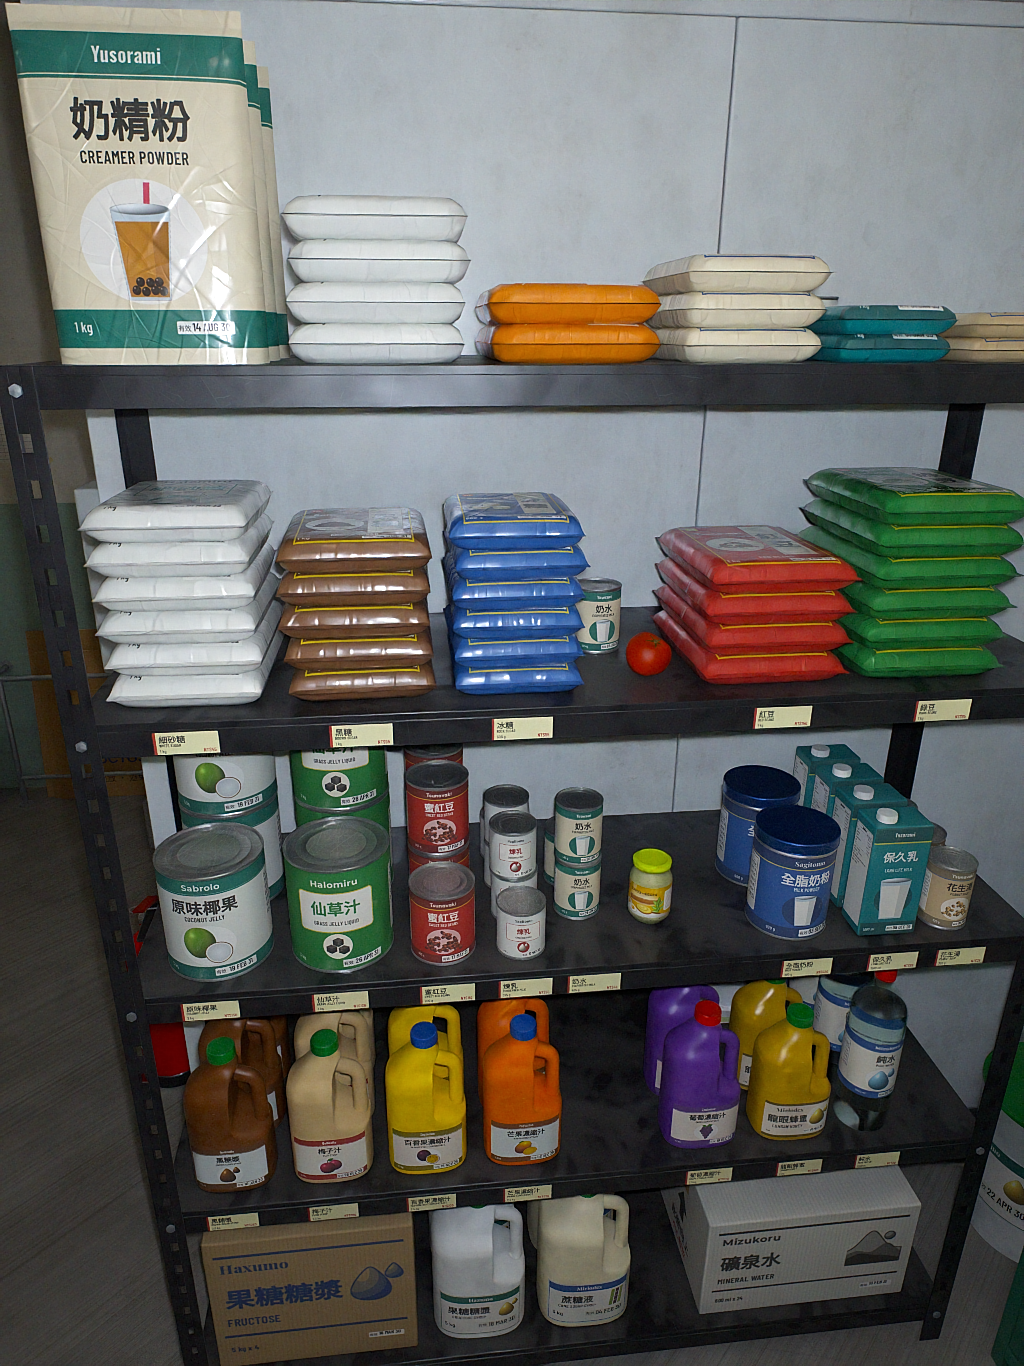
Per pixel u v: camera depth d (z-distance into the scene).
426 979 1.315
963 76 1.371
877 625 1.240
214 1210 1.434
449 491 1.515
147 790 1.653
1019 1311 1.637
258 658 1.151
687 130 1.357
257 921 1.319
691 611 1.294
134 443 1.419
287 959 1.353
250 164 0.974
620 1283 1.649
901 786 1.805
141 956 1.359
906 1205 1.648
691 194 1.390
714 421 1.520
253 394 0.998
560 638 1.197
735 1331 1.682
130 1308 1.804
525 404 1.033
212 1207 1.436
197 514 1.080
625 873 1.569
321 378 1.000
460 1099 1.486
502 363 1.054
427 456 1.490
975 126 1.398
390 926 1.370
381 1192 1.462
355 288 1.012
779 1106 1.524
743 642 1.217
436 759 1.466
